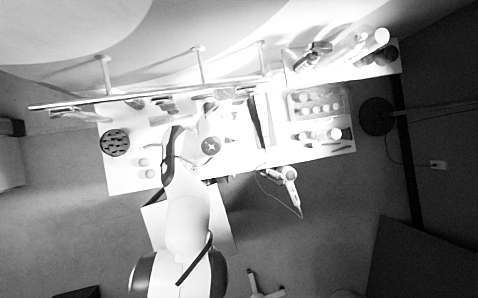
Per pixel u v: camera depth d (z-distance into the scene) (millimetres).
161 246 1068
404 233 1880
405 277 1794
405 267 1811
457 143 1727
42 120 1741
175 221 459
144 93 643
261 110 1036
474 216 1696
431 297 1588
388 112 2141
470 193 1697
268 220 2004
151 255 464
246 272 1969
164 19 502
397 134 2209
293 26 634
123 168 1020
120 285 1813
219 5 483
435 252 1625
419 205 2126
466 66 1594
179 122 1059
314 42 601
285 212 2028
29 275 1719
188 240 439
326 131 998
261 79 696
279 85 1135
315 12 576
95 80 811
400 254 1874
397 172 2205
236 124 1100
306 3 528
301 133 1082
